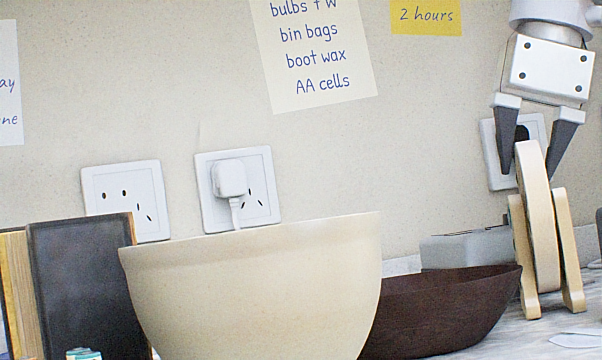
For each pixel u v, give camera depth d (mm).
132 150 1129
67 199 1103
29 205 1089
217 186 1129
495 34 1283
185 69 1155
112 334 725
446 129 1250
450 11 1265
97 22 1129
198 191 1144
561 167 1296
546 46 922
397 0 1243
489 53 1278
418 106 1241
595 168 1312
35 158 1096
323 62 1207
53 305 695
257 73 1181
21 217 1086
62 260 705
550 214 857
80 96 1116
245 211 1155
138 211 1118
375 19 1233
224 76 1169
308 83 1199
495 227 1127
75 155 1109
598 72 1326
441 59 1256
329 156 1200
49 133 1102
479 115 1266
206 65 1163
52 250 701
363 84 1220
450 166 1247
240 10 1181
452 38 1263
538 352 703
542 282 883
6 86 1091
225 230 1147
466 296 733
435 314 730
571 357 662
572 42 928
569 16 916
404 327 734
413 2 1250
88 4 1127
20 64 1098
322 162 1197
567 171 1299
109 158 1121
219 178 1124
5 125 1087
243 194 1132
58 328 696
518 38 921
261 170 1165
